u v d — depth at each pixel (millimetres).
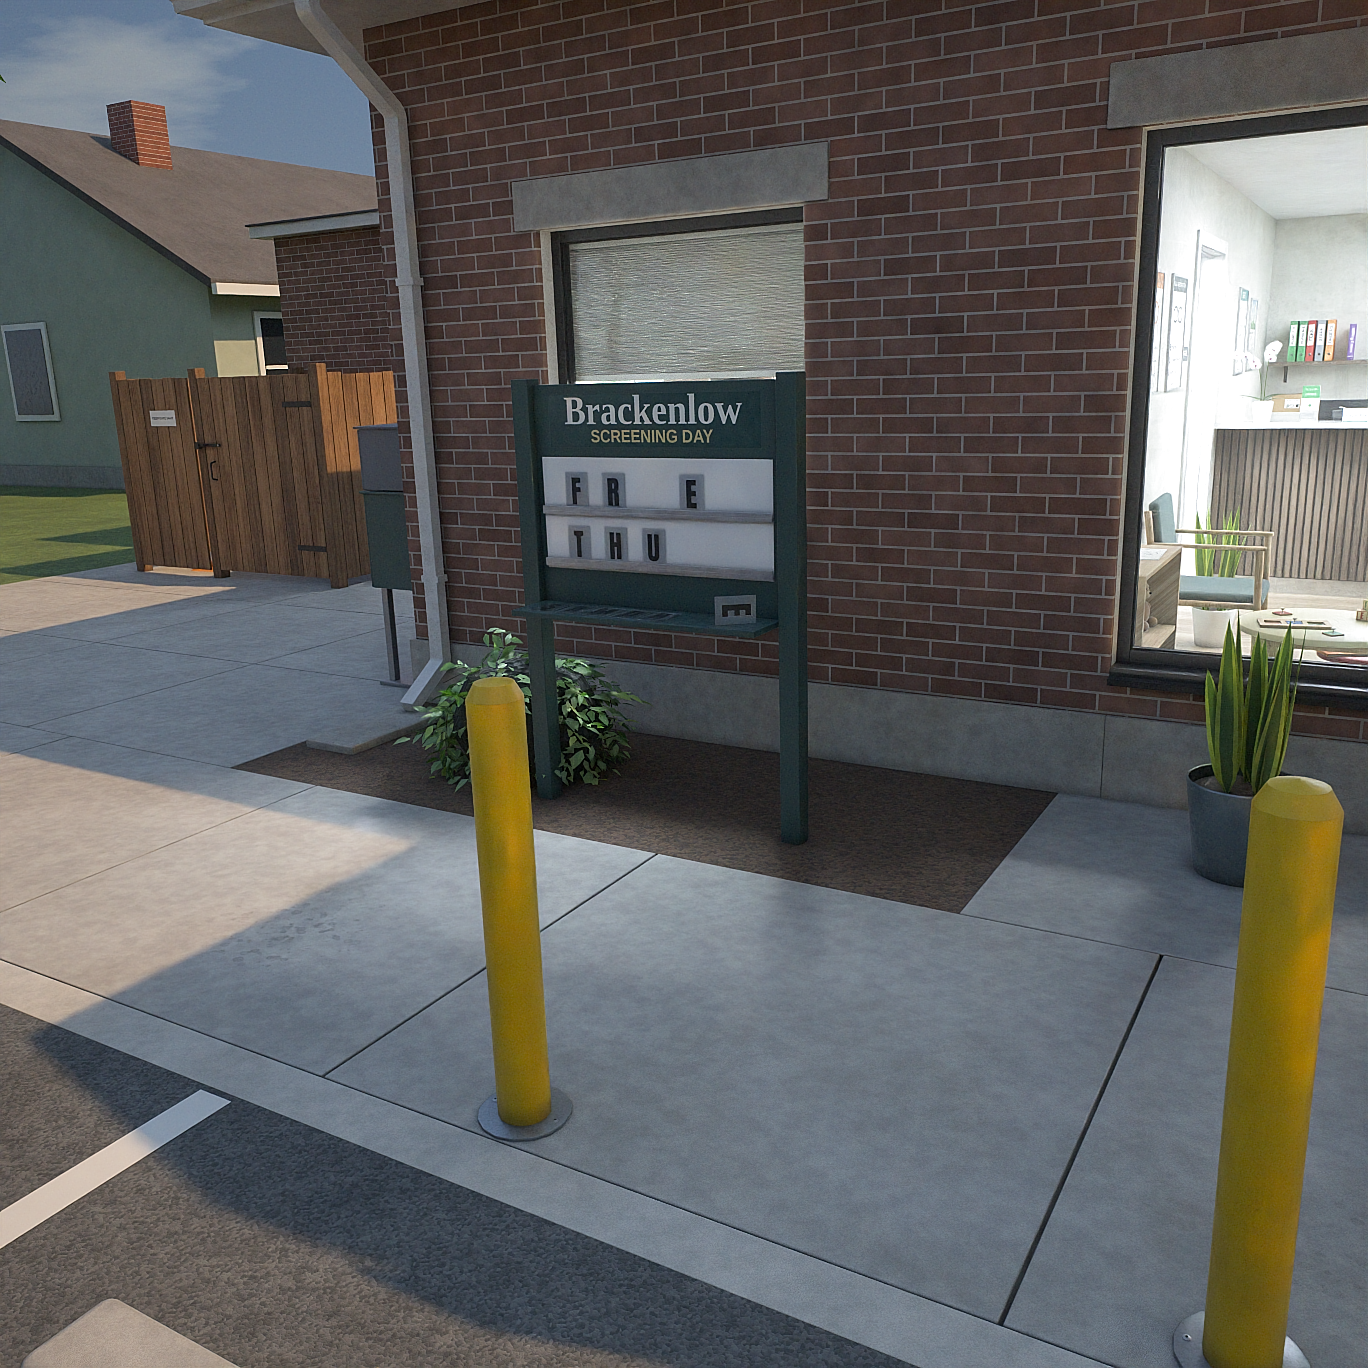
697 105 4524
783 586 3816
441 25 5004
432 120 5135
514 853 2408
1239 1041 1757
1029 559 4294
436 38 5031
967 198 4115
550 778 4488
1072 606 4256
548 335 5149
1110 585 4174
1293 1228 1798
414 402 5426
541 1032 2534
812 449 4612
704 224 4729
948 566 4449
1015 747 4455
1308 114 3658
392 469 5891
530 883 2446
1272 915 1678
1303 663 4033
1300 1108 1741
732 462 3837
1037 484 4219
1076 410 4097
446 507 5592
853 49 4191
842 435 4538
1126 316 3951
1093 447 4097
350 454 9067
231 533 9574
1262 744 3492
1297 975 1683
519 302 5127
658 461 3972
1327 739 3938
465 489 5511
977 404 4259
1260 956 1702
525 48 4832
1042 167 3974
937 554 4460
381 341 11006
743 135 4461
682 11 4469
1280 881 1662
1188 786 3646
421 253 5327
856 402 4481
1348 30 3470
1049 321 4074
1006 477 4267
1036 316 4091
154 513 9992
